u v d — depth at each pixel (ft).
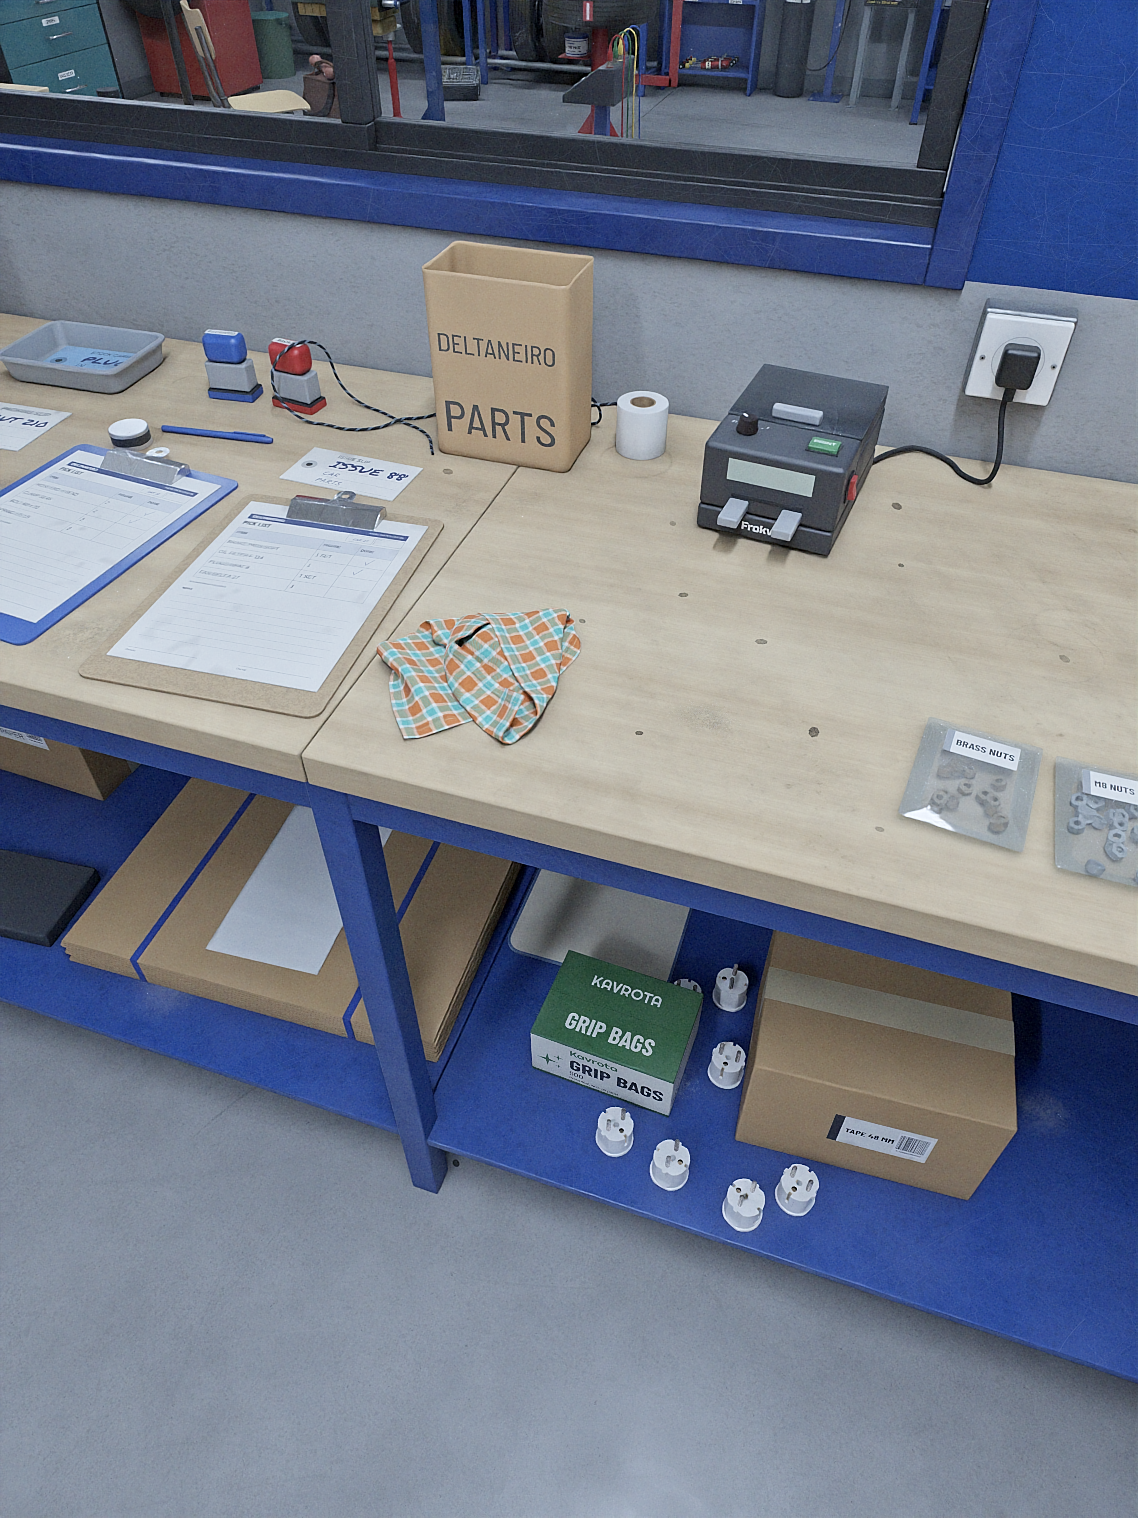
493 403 3.548
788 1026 3.979
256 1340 4.252
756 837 2.393
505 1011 4.765
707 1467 3.939
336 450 3.769
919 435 3.767
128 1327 4.285
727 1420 4.052
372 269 4.013
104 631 2.960
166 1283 4.412
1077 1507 3.853
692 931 5.103
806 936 2.548
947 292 3.411
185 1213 4.628
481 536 3.344
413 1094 3.996
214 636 2.922
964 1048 3.913
